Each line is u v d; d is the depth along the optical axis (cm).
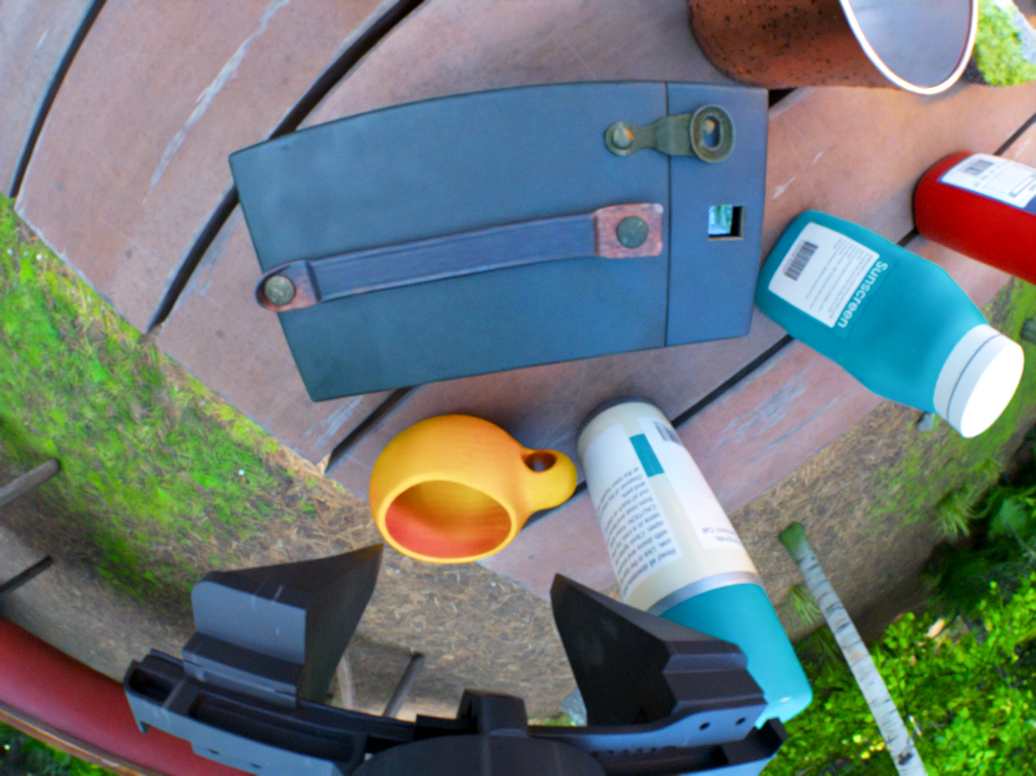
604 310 12.2
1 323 80.7
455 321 12.0
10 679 63.3
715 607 15.2
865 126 18.3
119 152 15.5
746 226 11.1
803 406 30.1
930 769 102.8
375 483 22.6
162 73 13.9
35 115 12.6
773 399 29.3
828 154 19.5
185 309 21.2
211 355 23.0
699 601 15.7
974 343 10.8
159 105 14.8
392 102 17.1
